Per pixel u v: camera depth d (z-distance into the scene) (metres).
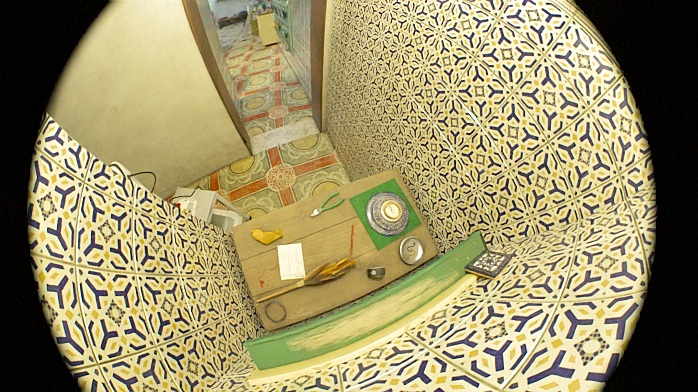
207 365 0.243
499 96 0.275
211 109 0.991
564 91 0.097
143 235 0.231
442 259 0.368
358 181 0.859
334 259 0.740
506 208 0.391
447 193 0.636
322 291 0.696
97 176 0.103
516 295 0.181
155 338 0.152
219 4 2.473
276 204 1.606
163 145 0.946
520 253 0.286
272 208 1.591
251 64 2.347
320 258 0.736
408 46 0.446
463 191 0.551
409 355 0.213
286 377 0.241
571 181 0.164
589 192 0.116
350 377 0.211
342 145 1.591
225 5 2.680
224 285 0.533
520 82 0.197
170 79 0.559
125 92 0.347
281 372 0.251
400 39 0.452
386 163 1.010
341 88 1.113
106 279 0.096
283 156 1.764
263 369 0.267
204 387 0.183
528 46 0.113
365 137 1.117
